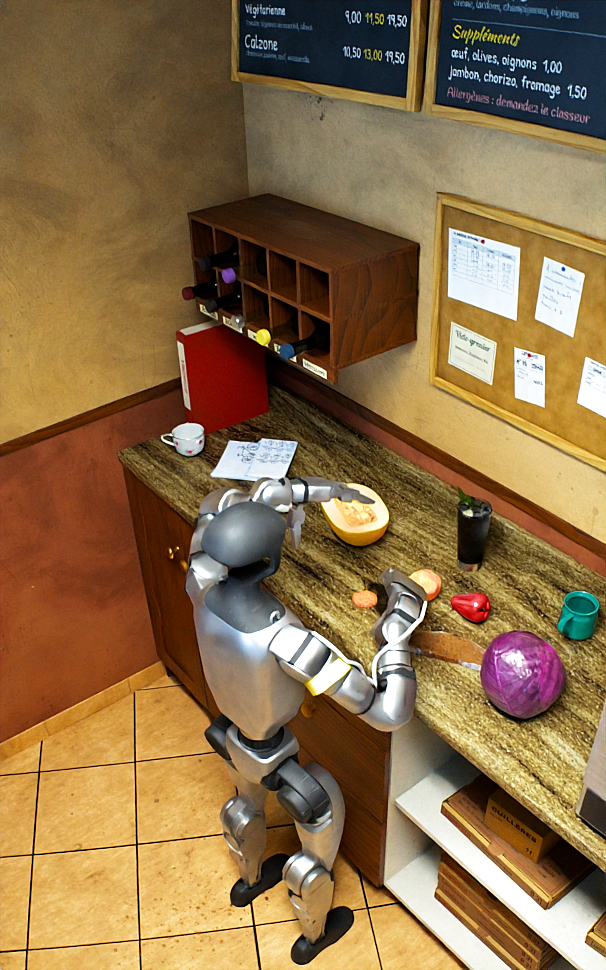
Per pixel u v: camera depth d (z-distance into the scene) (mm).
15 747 2636
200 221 2082
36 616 2482
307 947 2053
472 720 1591
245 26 1975
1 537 2295
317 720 2033
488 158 1632
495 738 1553
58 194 1988
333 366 1869
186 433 2413
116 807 2486
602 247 1478
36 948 2101
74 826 2428
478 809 1867
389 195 1895
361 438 2288
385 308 1891
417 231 1869
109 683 2784
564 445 1730
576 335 1610
